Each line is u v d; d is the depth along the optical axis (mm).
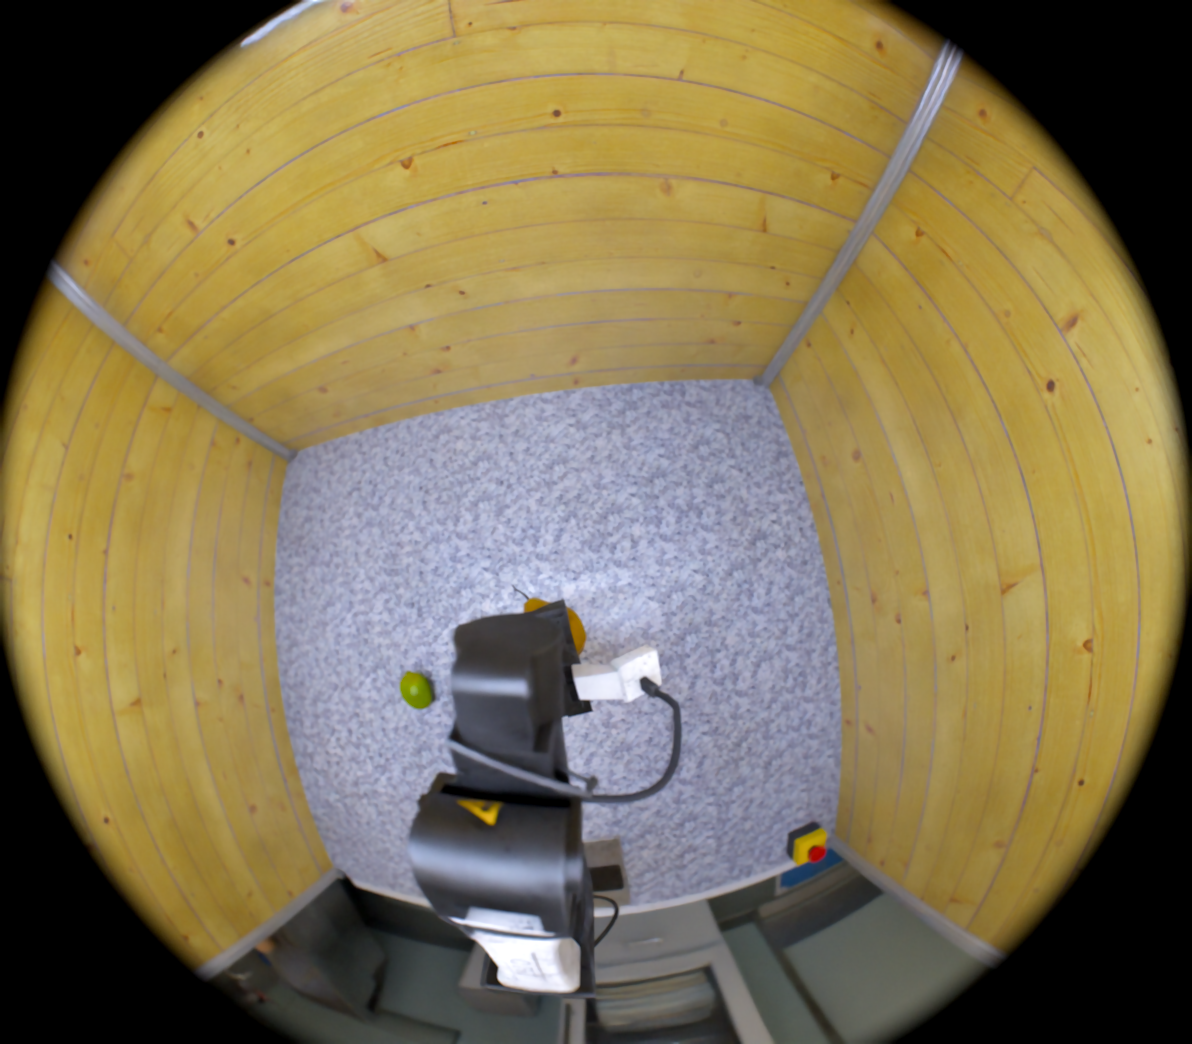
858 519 460
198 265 138
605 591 558
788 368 579
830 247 313
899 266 237
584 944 137
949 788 189
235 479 454
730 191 257
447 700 508
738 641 534
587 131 187
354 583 557
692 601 553
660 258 370
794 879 939
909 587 349
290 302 285
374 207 217
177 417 281
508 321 457
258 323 285
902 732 321
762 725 493
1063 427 88
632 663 242
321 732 473
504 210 274
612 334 519
